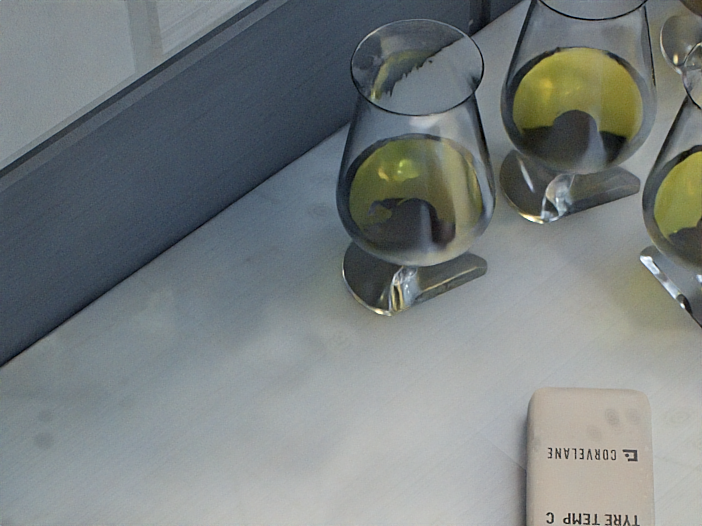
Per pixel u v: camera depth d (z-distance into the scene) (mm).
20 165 823
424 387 872
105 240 892
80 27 790
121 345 891
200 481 851
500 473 847
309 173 941
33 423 870
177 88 858
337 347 886
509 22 989
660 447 850
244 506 843
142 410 872
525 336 885
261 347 887
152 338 893
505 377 873
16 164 821
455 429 860
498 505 838
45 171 832
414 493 843
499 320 890
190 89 865
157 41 831
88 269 898
